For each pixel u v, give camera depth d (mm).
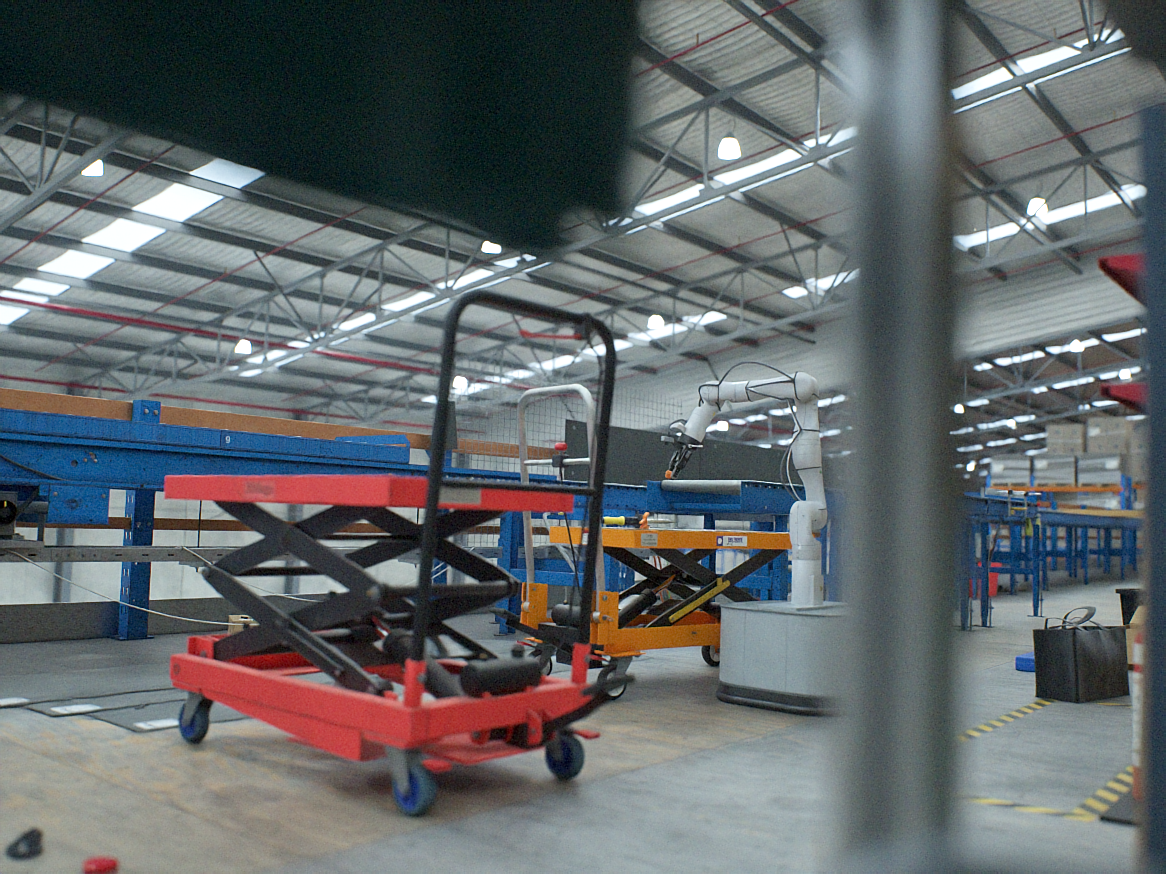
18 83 260
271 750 2439
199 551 3881
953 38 428
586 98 366
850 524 413
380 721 1976
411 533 2611
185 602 4613
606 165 365
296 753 2420
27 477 3386
